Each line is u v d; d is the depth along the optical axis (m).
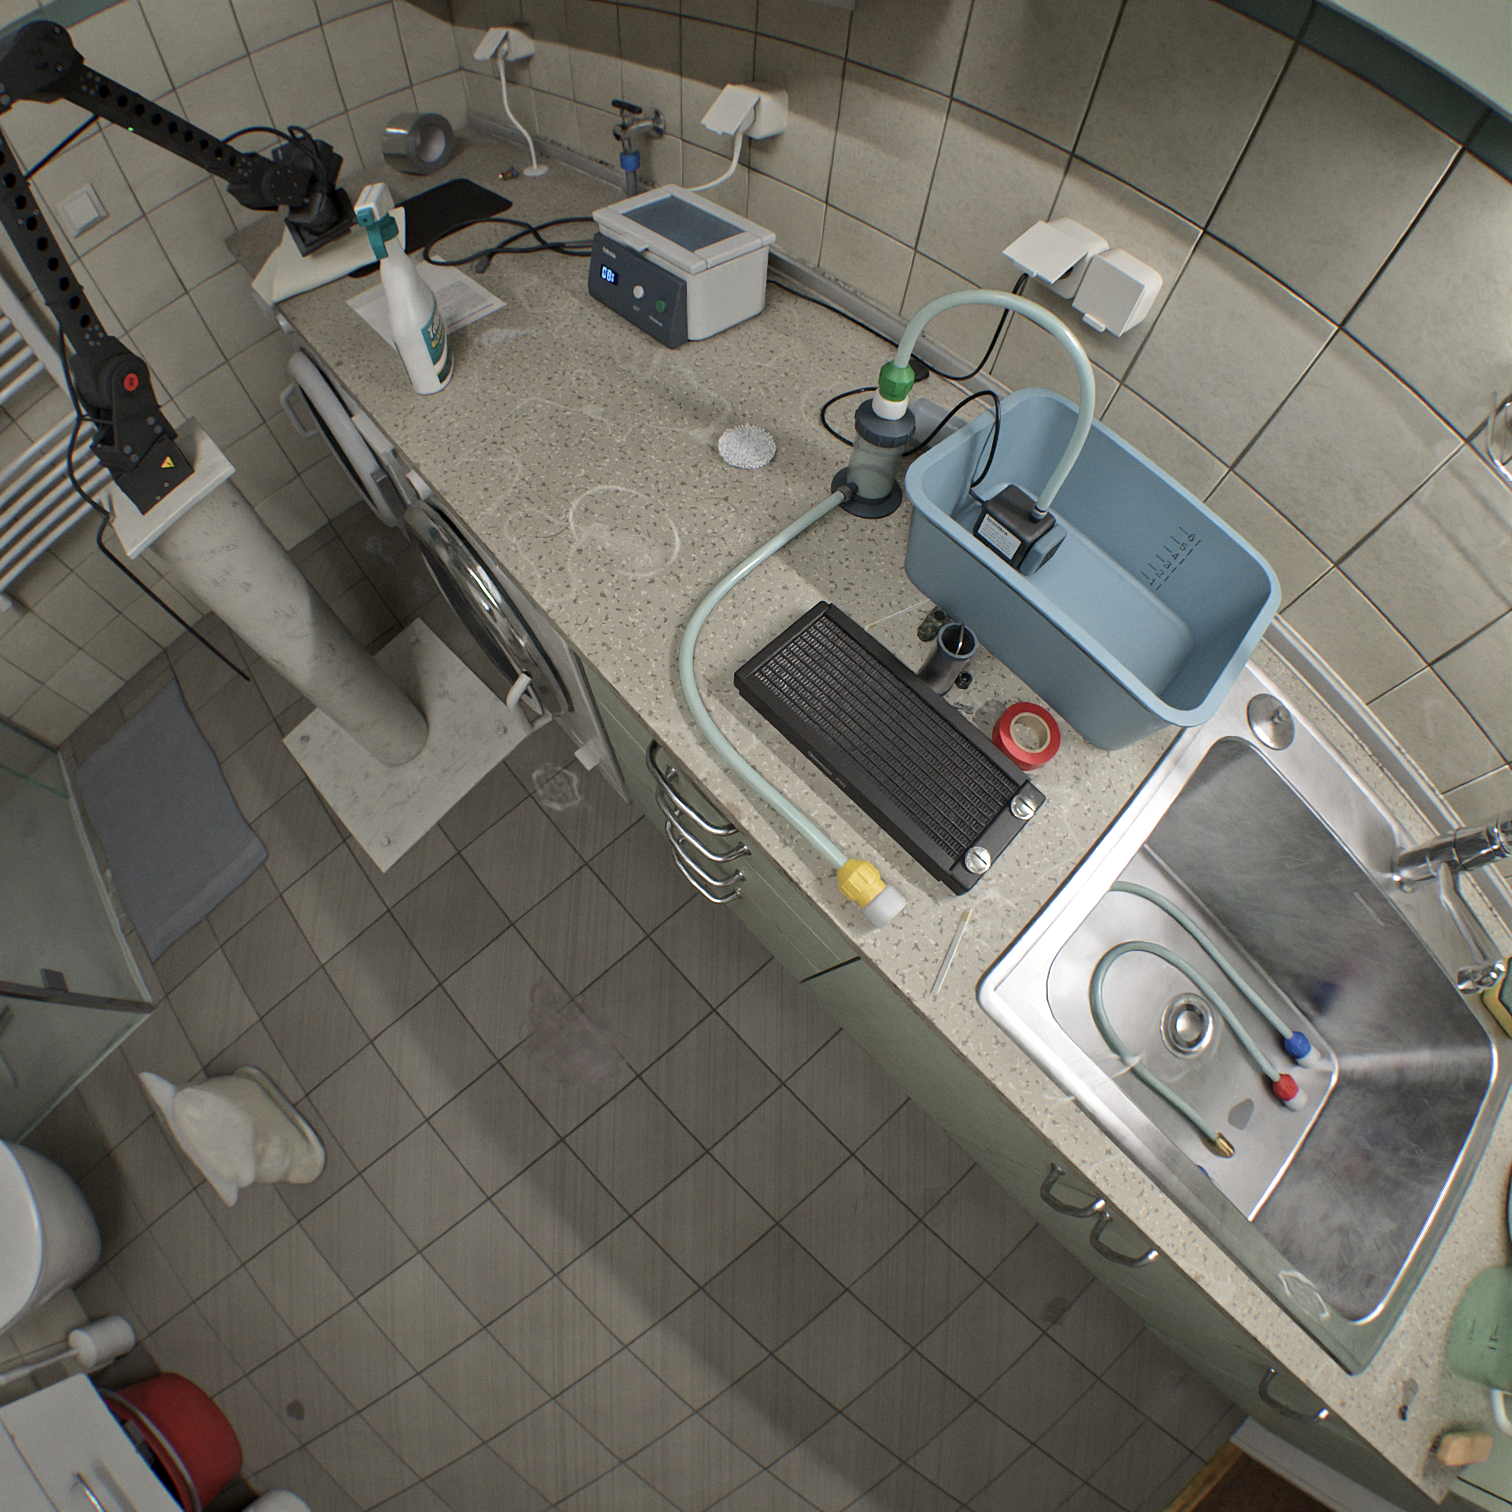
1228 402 0.578
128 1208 1.047
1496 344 0.328
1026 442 0.703
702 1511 0.920
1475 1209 0.445
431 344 0.725
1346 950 0.673
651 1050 1.311
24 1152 0.773
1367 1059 0.711
